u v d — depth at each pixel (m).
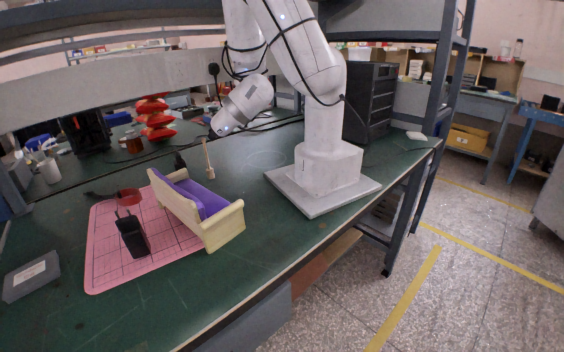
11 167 0.603
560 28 1.417
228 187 0.553
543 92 1.744
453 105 1.022
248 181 0.575
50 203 0.517
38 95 0.460
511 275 1.092
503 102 1.568
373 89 0.656
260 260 0.358
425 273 1.186
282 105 1.458
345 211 0.456
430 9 0.686
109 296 0.298
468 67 2.162
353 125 0.744
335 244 1.183
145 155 0.832
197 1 0.716
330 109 0.427
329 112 0.429
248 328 0.358
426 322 0.952
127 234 0.331
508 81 1.920
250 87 0.467
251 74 0.479
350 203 0.479
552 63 1.589
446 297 1.047
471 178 2.045
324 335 0.950
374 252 1.350
